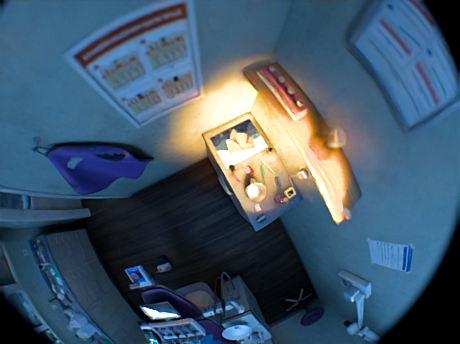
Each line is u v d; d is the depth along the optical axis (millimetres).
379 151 310
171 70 447
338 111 438
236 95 839
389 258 230
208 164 1911
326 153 483
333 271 755
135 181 1355
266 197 974
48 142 357
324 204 732
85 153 485
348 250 560
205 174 1876
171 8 251
